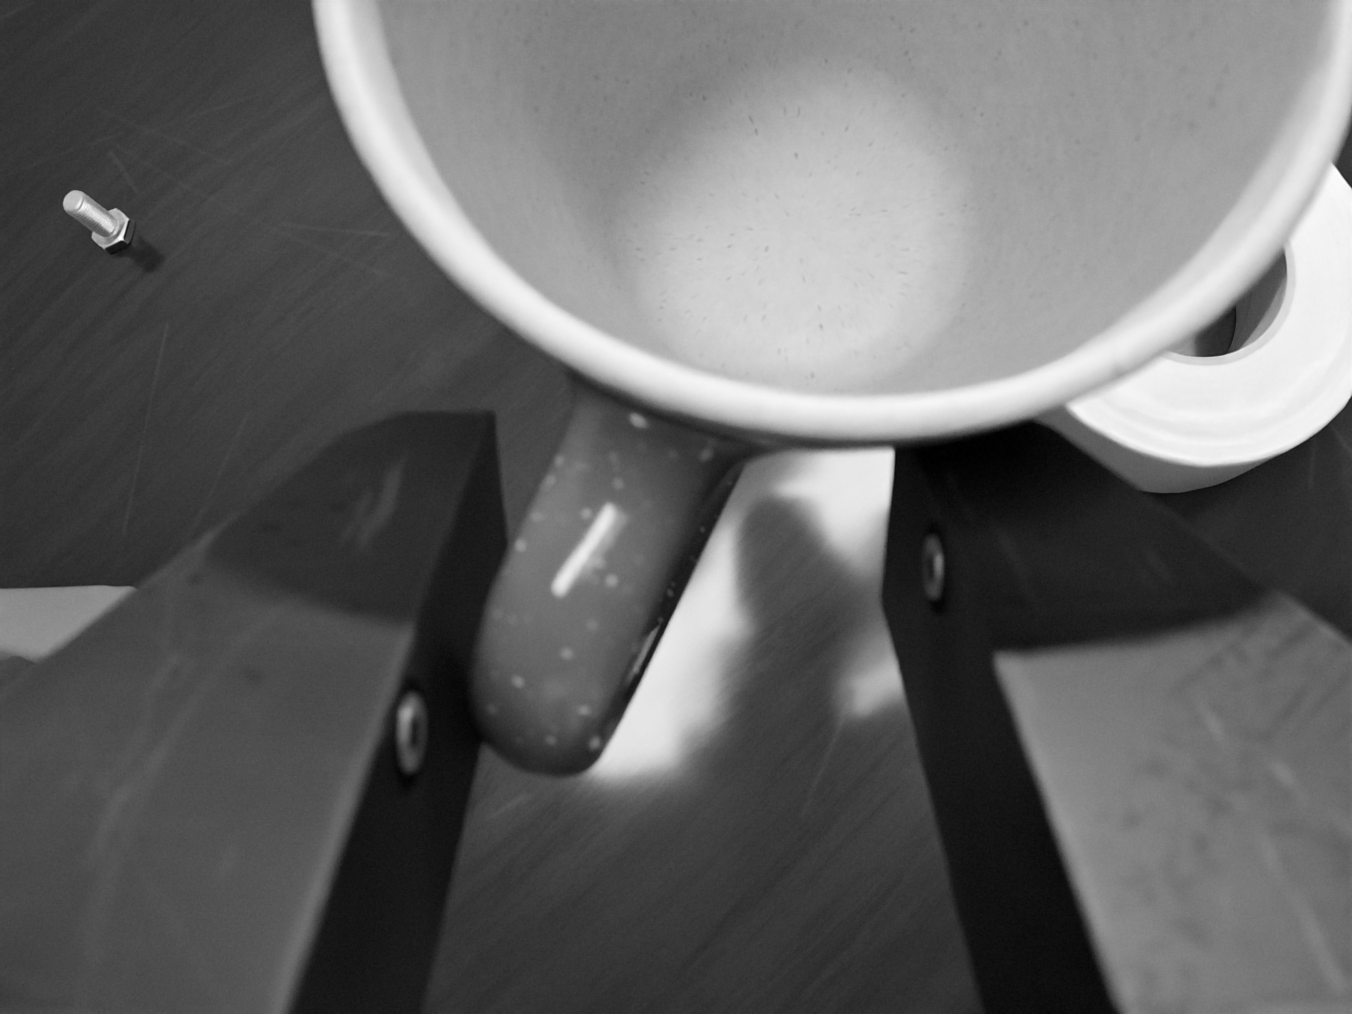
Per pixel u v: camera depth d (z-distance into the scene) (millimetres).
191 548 83
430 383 430
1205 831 54
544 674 80
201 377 440
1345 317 353
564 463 86
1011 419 70
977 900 71
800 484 403
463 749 87
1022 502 89
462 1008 342
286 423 429
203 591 78
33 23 524
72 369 447
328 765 61
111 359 447
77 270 465
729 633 385
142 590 78
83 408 439
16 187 485
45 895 50
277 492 92
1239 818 55
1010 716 66
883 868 350
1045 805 58
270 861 54
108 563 413
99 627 73
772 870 353
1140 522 86
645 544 82
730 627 386
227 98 491
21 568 415
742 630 385
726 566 394
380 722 65
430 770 76
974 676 75
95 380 444
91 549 416
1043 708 65
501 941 350
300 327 444
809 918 346
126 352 447
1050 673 68
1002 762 67
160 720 64
